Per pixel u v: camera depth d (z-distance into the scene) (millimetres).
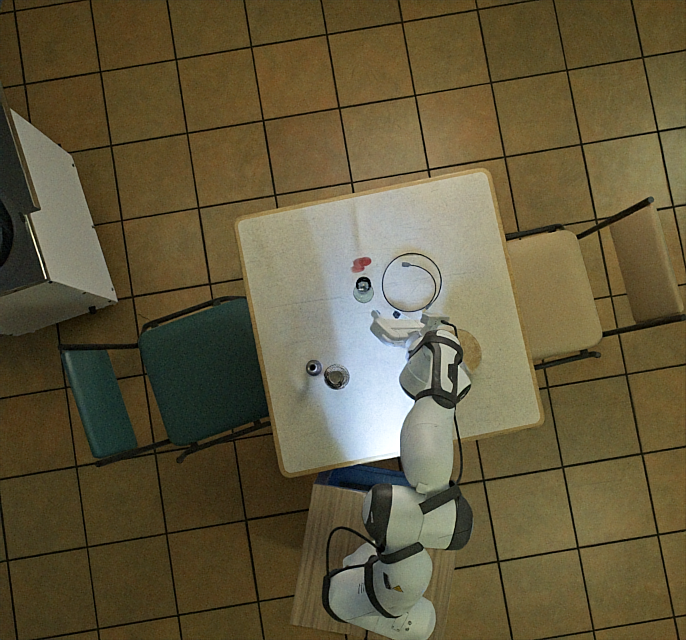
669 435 2668
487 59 2787
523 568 2636
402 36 2795
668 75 2774
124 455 1990
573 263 2270
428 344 1580
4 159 2030
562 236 2278
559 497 2654
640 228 1969
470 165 2753
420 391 1621
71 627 2634
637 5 2796
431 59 2787
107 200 2755
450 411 1448
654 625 2616
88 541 2657
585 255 2723
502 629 2620
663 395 2680
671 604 2623
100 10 2814
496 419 1934
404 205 1981
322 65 2789
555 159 2752
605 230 2730
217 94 2783
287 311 1962
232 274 2729
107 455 1912
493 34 2793
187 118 2777
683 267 2716
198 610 2635
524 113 2767
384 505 1311
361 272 1968
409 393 1631
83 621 2635
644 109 2765
